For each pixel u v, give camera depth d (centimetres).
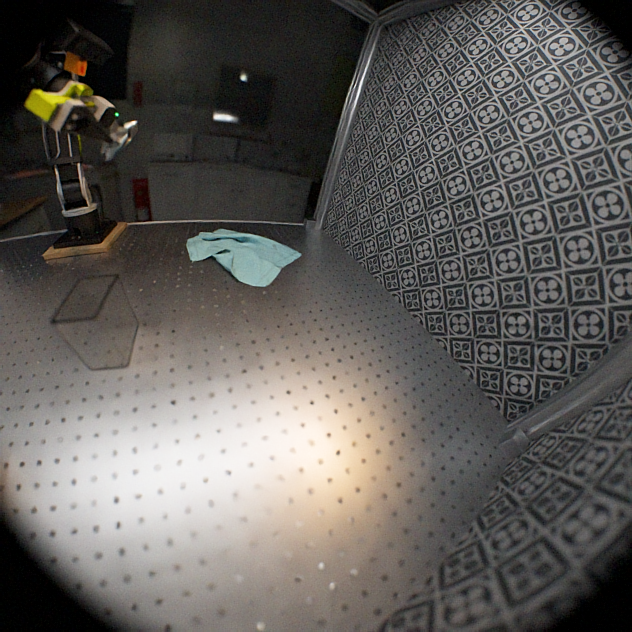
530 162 22.8
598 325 18.2
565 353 22.7
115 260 35.1
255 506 15.2
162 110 131.7
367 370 33.5
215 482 15.8
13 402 9.6
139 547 8.3
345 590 10.3
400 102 40.8
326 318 41.3
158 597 5.8
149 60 91.2
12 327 14.5
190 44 98.7
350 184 64.4
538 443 21.6
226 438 19.7
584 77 10.5
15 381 11.1
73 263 29.6
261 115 183.3
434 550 14.0
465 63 24.4
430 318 46.3
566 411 19.9
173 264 40.2
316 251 64.7
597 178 15.0
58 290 23.5
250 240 55.1
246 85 152.4
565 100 14.4
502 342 32.3
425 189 41.9
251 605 7.9
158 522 10.8
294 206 238.8
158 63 97.6
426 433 26.5
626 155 10.6
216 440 19.1
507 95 21.4
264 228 69.1
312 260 59.0
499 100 22.9
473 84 25.3
